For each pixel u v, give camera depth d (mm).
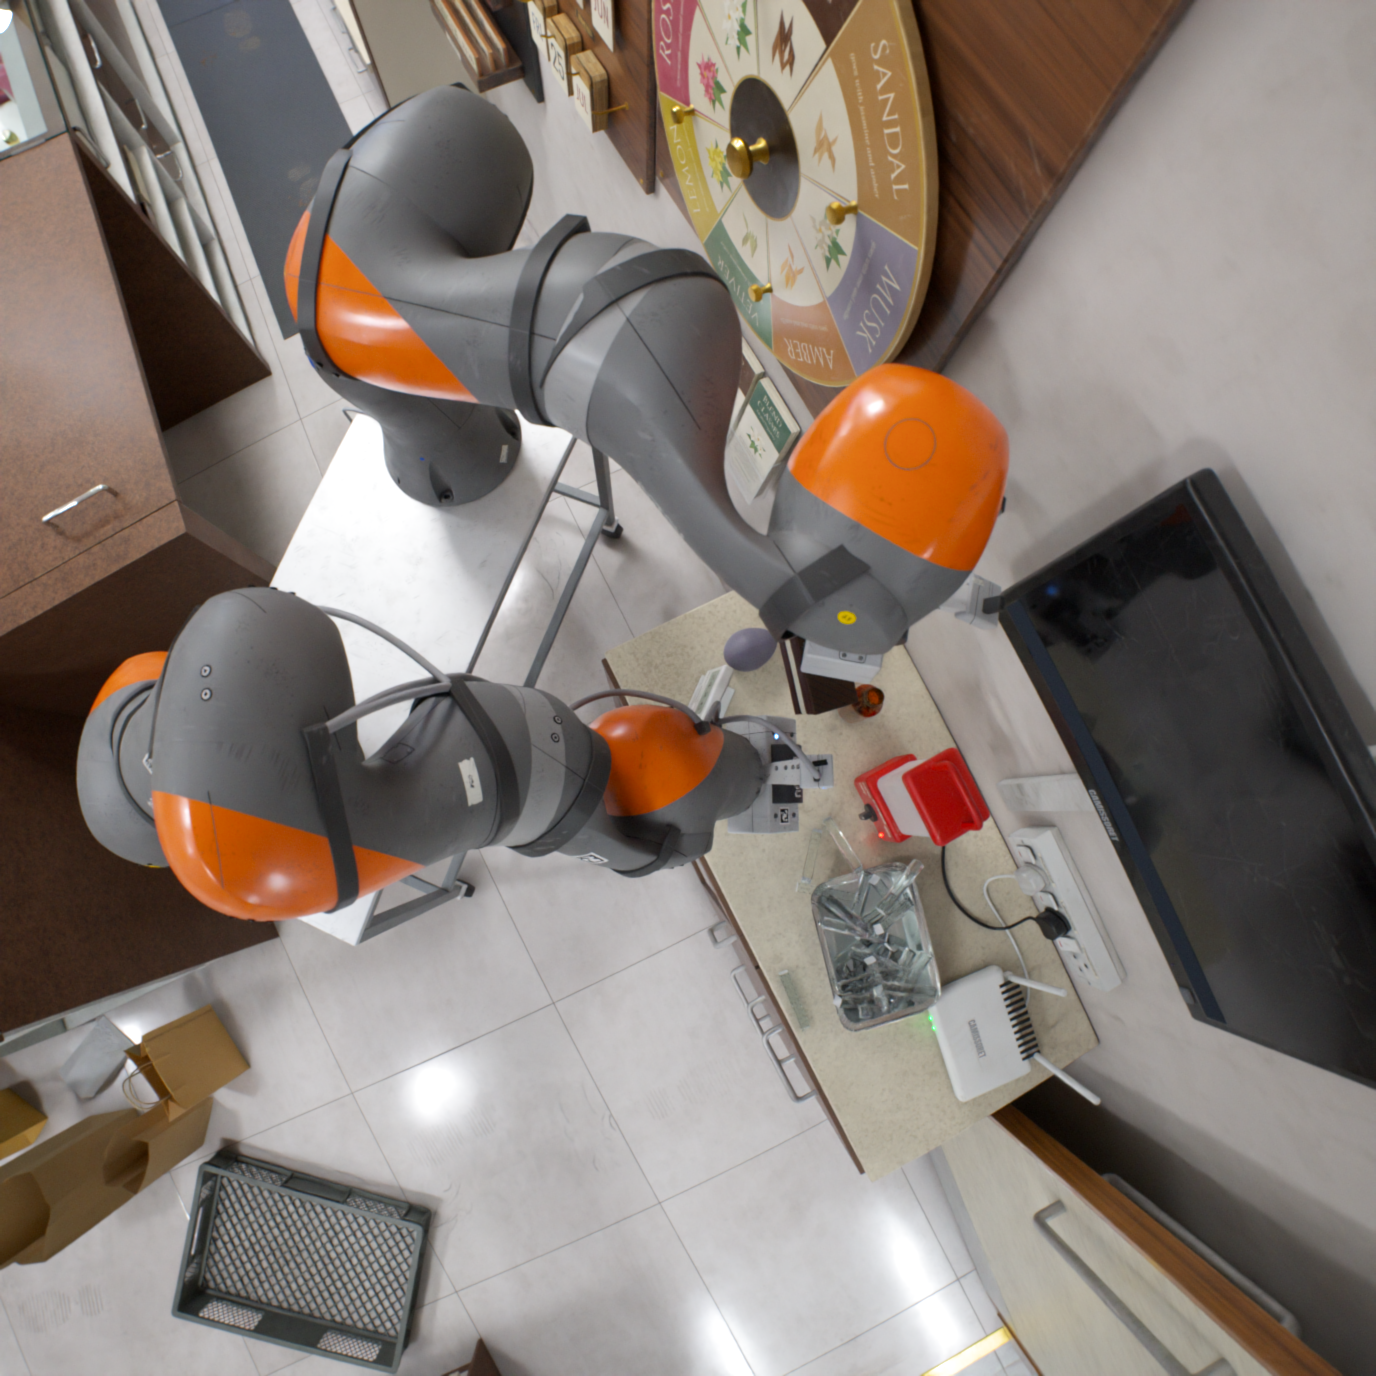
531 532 1201
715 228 868
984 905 992
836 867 996
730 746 754
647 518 1964
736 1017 1763
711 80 690
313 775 424
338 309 438
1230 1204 786
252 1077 1699
